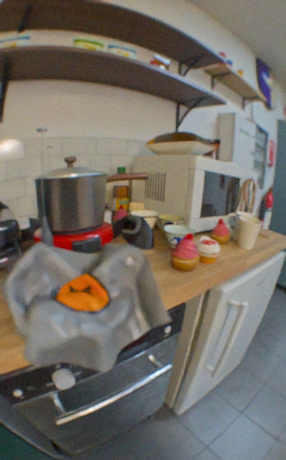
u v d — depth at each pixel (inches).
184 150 24.73
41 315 7.74
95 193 17.12
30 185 24.65
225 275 18.72
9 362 8.30
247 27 20.89
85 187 16.00
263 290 29.80
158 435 31.02
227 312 22.43
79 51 12.11
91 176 15.86
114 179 20.67
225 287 20.03
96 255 14.07
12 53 8.02
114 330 9.84
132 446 28.47
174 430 32.09
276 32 17.65
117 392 14.92
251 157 46.60
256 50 32.37
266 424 30.68
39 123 21.05
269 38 22.35
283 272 79.55
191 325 24.62
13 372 10.05
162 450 27.91
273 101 48.79
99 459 25.00
